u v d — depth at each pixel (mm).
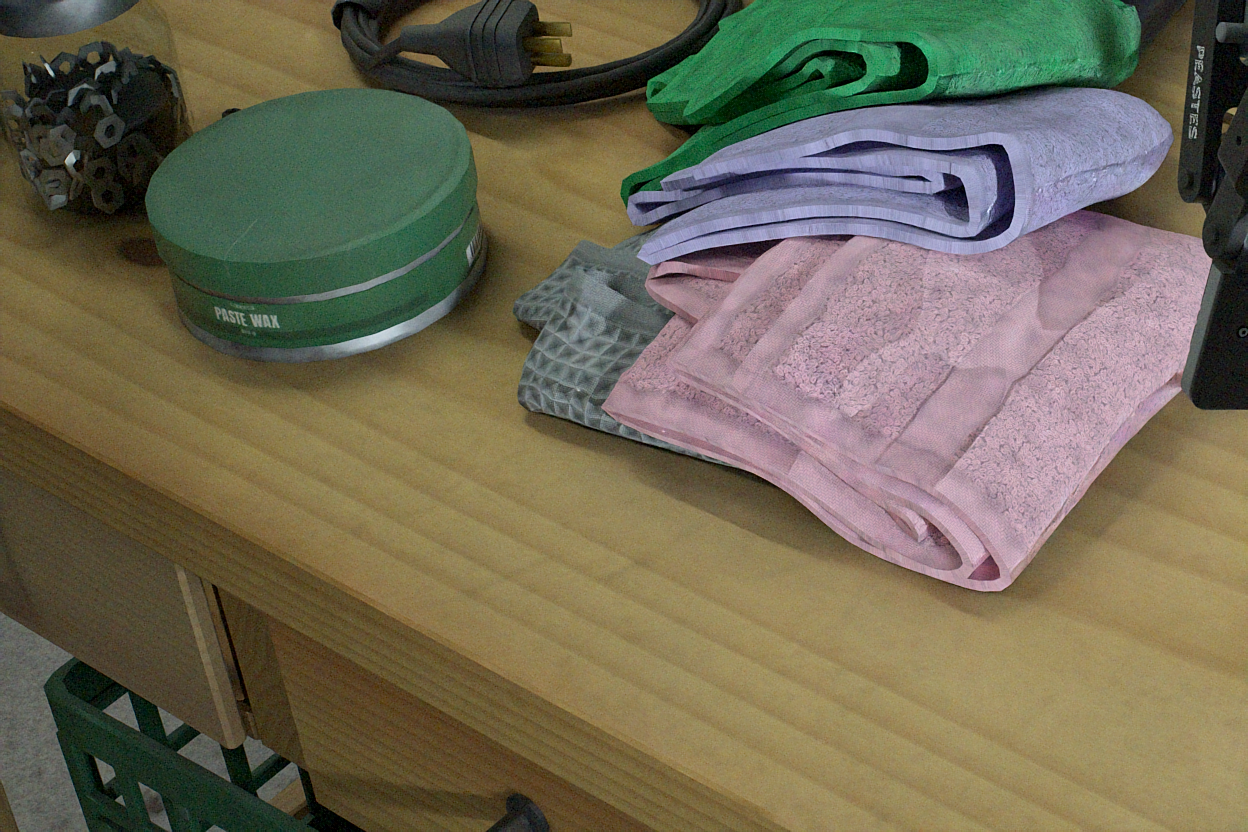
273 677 1072
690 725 864
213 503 969
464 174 1047
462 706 916
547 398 982
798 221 968
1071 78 1089
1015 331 935
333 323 1026
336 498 966
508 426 993
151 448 997
